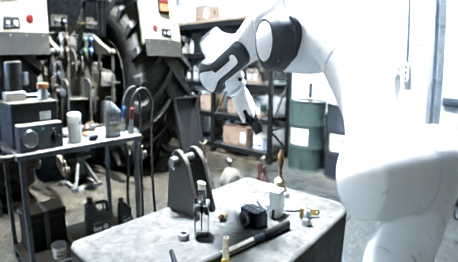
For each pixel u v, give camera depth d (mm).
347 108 494
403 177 380
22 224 2055
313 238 1000
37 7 2856
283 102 5626
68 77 3851
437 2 3850
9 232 2731
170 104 4336
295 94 5456
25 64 2951
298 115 4751
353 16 535
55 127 1926
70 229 2433
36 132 1835
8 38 2631
